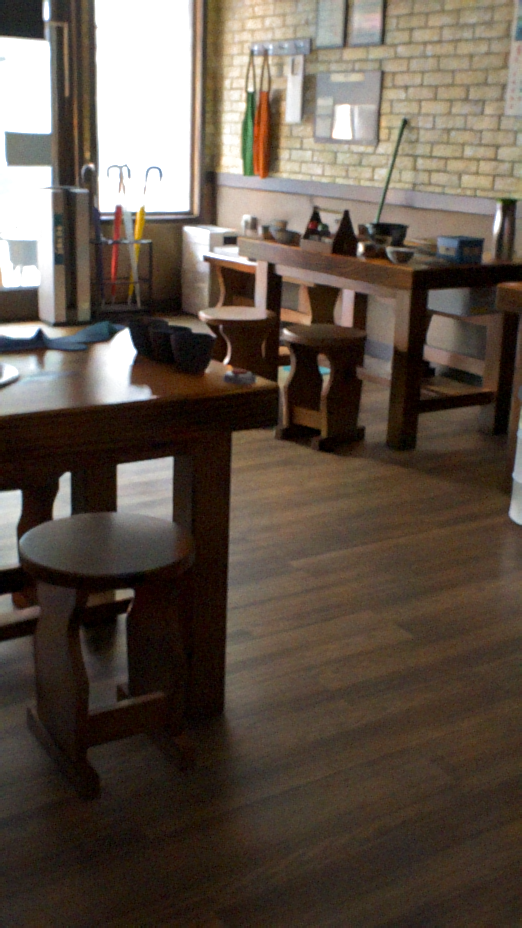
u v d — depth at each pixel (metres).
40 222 6.596
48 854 1.865
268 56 6.581
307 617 2.801
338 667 2.546
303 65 6.223
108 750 2.177
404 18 5.570
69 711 2.026
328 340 4.158
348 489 3.817
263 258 4.808
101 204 8.982
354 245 4.456
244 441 4.359
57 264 6.549
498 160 5.176
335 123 6.134
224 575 2.237
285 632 2.713
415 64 5.546
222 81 7.032
